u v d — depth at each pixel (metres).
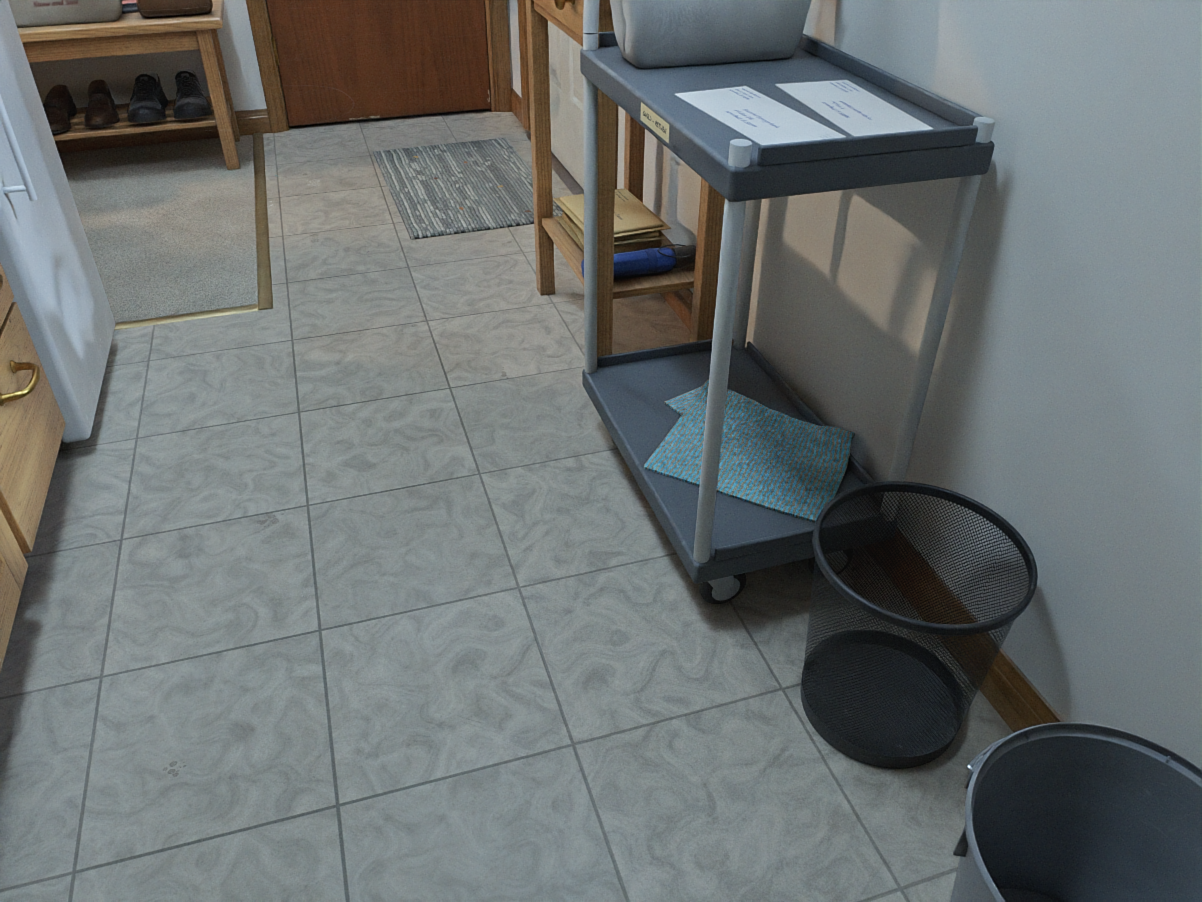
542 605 1.409
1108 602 1.035
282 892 1.041
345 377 1.936
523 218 2.618
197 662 1.312
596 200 1.506
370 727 1.225
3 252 1.449
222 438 1.756
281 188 2.822
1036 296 1.060
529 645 1.344
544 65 1.931
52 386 1.598
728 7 1.247
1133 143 0.895
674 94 1.171
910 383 1.333
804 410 1.582
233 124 3.148
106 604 1.402
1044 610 1.141
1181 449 0.905
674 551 1.509
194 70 3.086
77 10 2.595
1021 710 1.201
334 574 1.460
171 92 3.102
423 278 2.319
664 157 2.099
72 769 1.167
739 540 1.331
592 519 1.573
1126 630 1.016
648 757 1.191
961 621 1.234
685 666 1.314
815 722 1.218
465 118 3.409
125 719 1.231
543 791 1.150
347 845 1.089
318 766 1.176
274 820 1.114
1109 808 0.951
